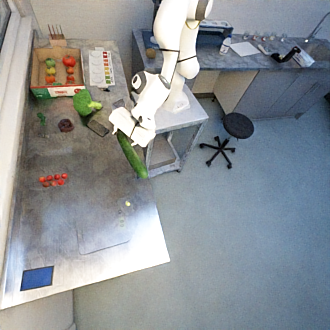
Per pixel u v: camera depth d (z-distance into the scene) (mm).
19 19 1222
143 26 1761
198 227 1819
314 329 1544
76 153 1008
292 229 1968
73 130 1079
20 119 974
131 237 842
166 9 655
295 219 2034
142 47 1612
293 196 2182
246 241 1825
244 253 1764
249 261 1734
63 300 1202
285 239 1899
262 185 2189
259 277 1679
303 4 1953
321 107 3214
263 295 1611
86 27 1654
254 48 1920
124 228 839
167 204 1886
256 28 2058
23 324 741
